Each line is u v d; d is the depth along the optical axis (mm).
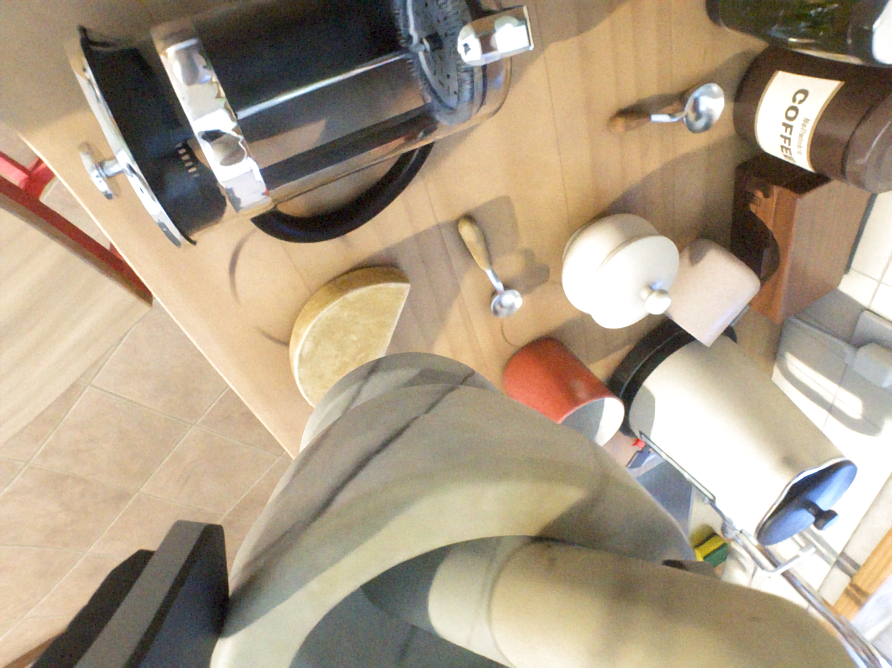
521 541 95
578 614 72
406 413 116
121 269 381
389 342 471
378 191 368
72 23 268
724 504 543
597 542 96
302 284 405
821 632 55
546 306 523
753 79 444
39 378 377
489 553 96
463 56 255
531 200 443
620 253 425
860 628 960
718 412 544
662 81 425
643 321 597
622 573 73
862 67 386
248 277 385
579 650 70
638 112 424
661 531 99
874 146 376
